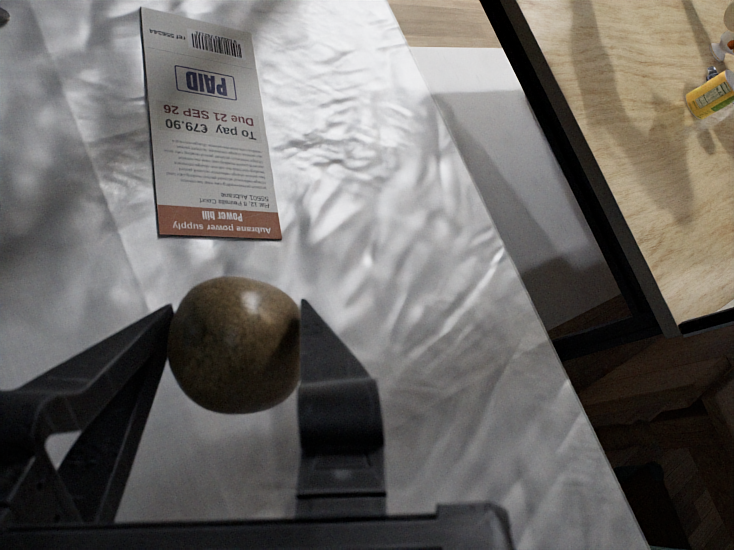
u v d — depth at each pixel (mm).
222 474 387
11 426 129
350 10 621
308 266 480
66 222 389
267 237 467
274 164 498
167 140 449
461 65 1868
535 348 593
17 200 377
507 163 1818
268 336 184
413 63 647
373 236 529
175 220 430
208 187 454
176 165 445
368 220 532
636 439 1249
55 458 340
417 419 486
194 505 371
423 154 604
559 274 1765
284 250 473
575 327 2094
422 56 1775
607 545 553
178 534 114
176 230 427
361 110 577
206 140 467
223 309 180
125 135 434
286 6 571
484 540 110
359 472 123
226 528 115
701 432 1131
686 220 1198
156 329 187
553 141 1157
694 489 2142
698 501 2131
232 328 177
